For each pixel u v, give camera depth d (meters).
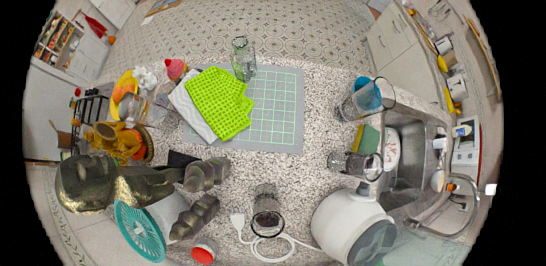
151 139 0.318
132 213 0.163
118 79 0.358
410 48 0.614
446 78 0.376
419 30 0.432
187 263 0.223
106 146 0.176
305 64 0.350
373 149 0.284
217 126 0.297
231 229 0.289
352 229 0.167
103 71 1.419
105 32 1.249
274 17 1.434
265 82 0.339
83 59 0.866
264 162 0.314
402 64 0.766
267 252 0.278
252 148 0.316
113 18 1.197
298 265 0.267
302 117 0.326
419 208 0.268
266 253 0.277
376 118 0.328
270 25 1.410
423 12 0.431
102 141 0.167
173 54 1.371
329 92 0.338
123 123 0.264
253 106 0.330
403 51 0.712
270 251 0.278
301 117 0.326
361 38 1.409
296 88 0.336
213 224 0.291
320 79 0.343
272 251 0.278
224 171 0.262
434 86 0.443
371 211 0.176
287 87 0.337
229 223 0.292
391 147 0.476
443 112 0.333
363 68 1.331
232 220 0.280
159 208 0.206
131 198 0.109
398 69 0.832
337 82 0.342
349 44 1.382
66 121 0.273
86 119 0.331
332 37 1.392
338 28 1.422
